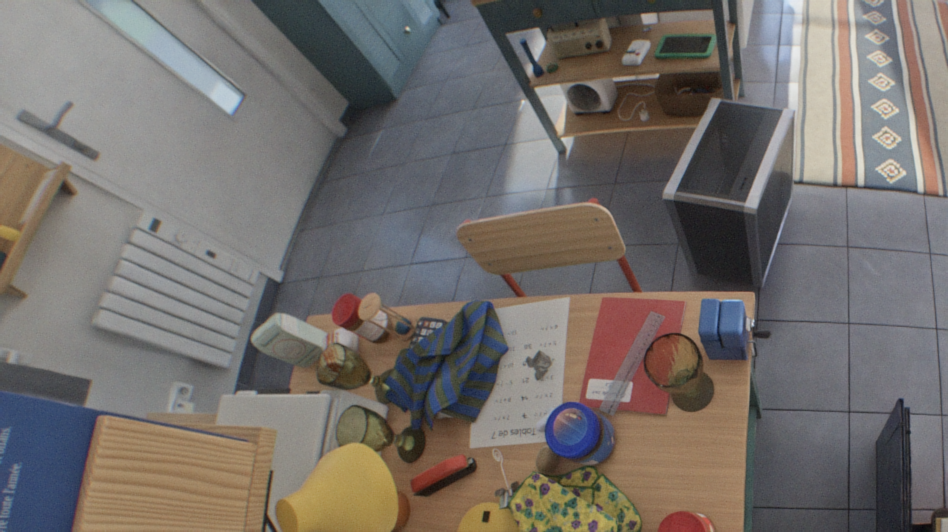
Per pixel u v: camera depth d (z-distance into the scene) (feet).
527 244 2.895
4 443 0.408
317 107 5.186
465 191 5.657
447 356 2.532
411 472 2.499
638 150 5.857
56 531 0.496
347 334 2.508
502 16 3.521
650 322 2.743
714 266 5.110
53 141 2.031
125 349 3.058
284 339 2.255
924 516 5.023
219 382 4.384
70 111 2.101
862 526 4.974
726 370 2.722
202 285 3.828
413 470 2.503
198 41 3.125
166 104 3.006
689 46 4.651
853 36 6.560
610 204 5.651
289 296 5.218
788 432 5.140
